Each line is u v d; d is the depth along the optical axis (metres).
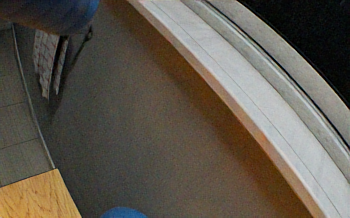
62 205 0.387
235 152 0.367
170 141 0.460
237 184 0.379
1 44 1.427
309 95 0.395
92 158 0.727
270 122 0.317
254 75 0.391
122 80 0.520
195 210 0.460
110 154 0.635
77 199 0.957
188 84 0.397
